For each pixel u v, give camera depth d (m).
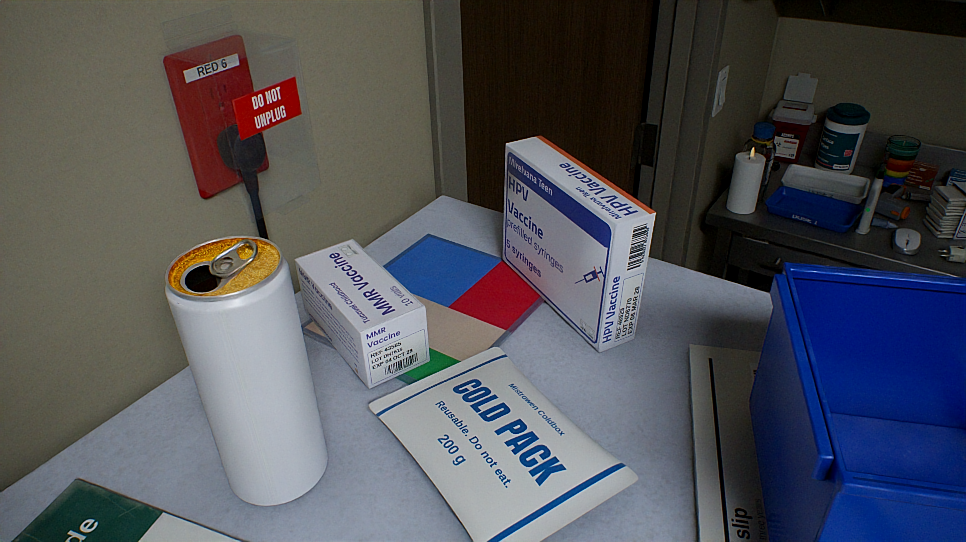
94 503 0.393
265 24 0.572
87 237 0.499
